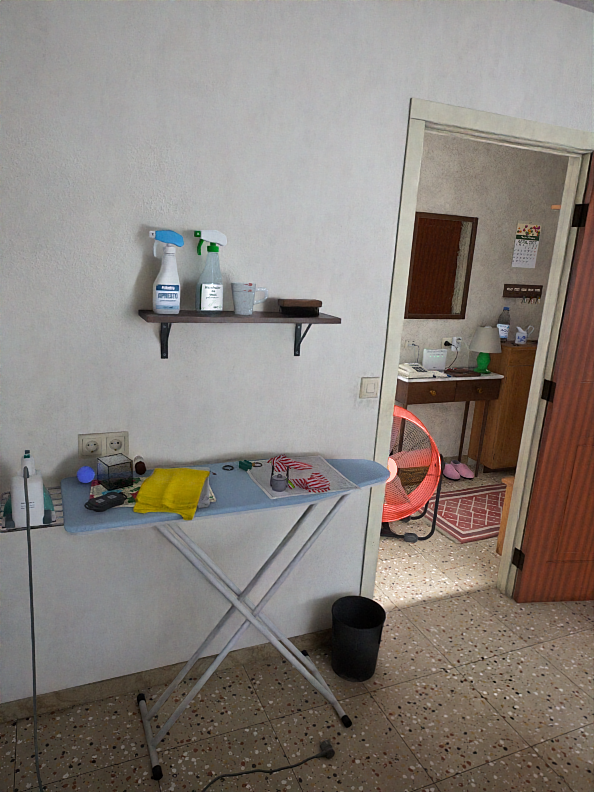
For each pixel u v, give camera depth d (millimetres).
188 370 1861
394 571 2968
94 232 1647
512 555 2769
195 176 1716
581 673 2309
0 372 1644
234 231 1804
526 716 2072
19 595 1832
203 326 1843
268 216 1834
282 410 2034
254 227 1826
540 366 2547
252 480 1791
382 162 1941
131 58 1572
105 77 1559
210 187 1741
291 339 1977
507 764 1869
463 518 3611
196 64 1639
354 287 2021
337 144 1863
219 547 2076
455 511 3704
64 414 1743
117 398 1794
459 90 1985
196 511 1562
